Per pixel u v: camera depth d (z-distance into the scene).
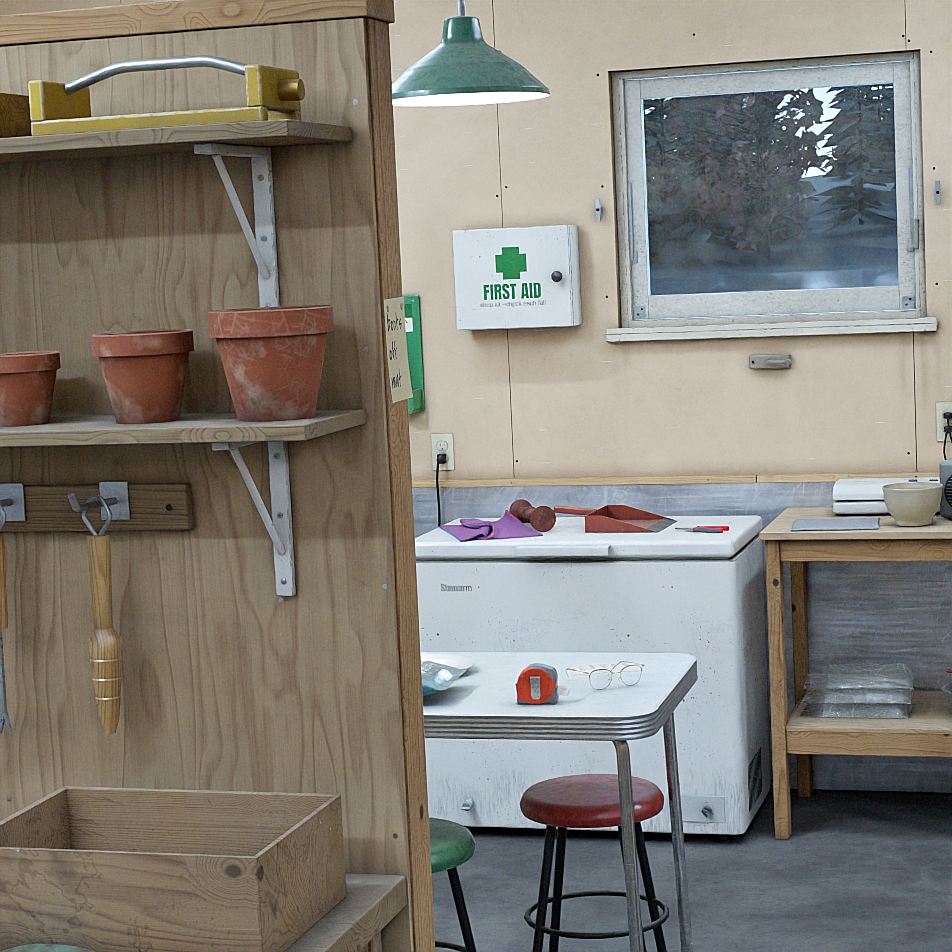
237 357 2.579
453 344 6.709
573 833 6.182
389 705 2.767
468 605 6.113
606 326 6.566
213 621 2.823
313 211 2.719
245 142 2.585
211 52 2.733
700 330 6.452
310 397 2.608
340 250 2.715
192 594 2.827
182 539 2.822
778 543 5.927
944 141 6.224
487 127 6.599
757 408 6.465
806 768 6.440
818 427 6.421
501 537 6.111
